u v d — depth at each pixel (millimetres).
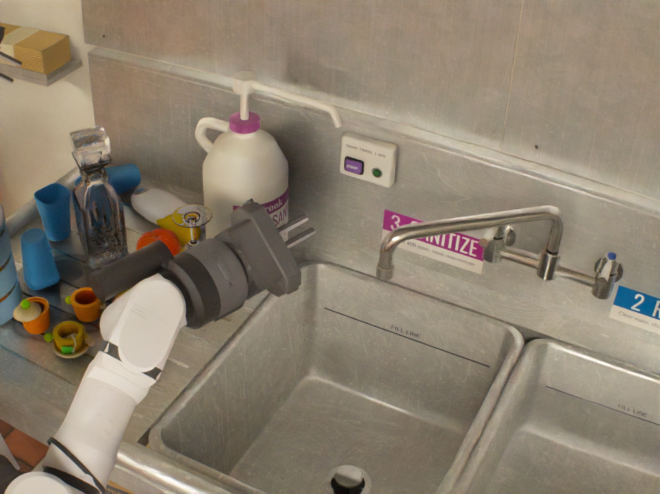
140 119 1748
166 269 968
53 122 1936
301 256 1629
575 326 1497
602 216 1378
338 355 1723
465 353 1563
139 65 1668
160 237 1532
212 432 1450
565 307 1513
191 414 1352
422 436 1673
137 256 954
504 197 1450
